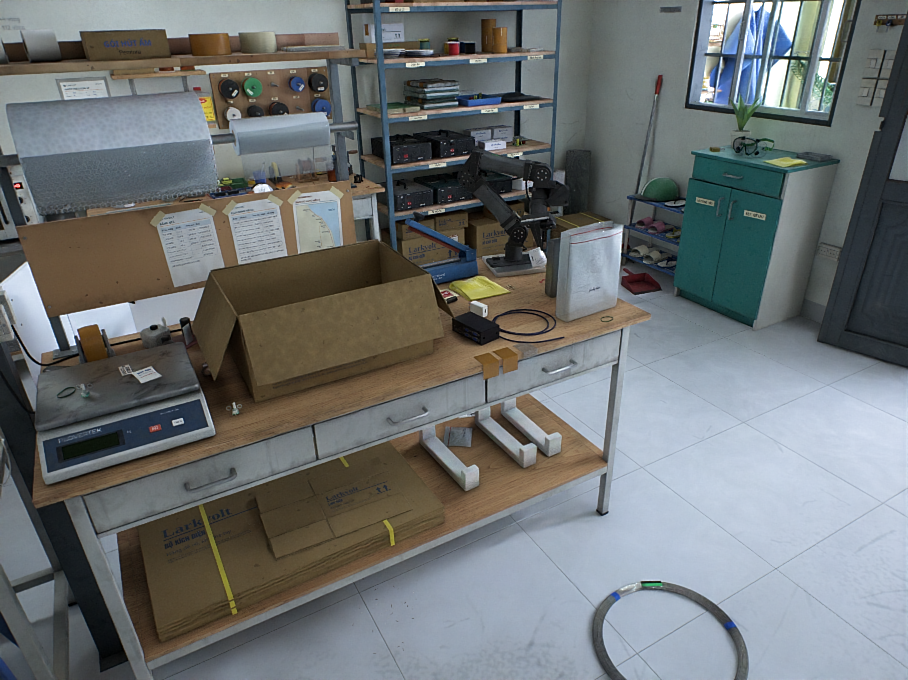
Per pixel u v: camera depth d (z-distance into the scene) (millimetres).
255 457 1441
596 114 4753
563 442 2243
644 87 4287
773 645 1774
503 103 3995
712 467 2474
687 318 3686
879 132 2857
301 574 1698
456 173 4365
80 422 1298
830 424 2714
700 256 3693
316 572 1709
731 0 3678
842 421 2732
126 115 1443
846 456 2517
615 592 1930
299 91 3665
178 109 1493
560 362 1823
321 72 3750
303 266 1749
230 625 1598
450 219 4206
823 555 2063
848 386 2984
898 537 2126
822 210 3379
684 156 4136
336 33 1772
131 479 1312
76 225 1620
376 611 1905
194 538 1779
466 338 1755
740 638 1779
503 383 1742
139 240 1708
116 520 1333
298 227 1913
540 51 3992
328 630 1849
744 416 2781
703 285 3726
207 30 3393
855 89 3126
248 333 1381
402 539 1835
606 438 2107
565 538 2154
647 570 2023
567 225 4593
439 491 2024
